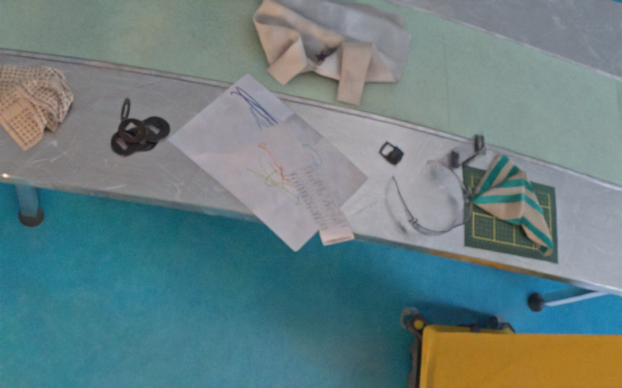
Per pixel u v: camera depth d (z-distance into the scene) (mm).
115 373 1867
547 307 1925
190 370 1872
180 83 1198
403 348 1893
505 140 1197
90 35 1211
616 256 1163
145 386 1862
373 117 1196
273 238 1944
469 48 1235
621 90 1236
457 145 1193
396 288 1925
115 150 1164
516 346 1393
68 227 1938
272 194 1163
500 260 1153
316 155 1179
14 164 1164
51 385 1858
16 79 1182
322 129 1189
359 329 1901
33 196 1676
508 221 1156
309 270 1929
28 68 1190
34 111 1148
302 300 1913
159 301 1905
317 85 1203
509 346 1420
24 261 1918
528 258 1156
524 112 1212
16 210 1944
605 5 1283
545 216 1170
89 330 1887
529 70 1233
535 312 1919
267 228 1949
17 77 1184
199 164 1170
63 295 1903
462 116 1203
